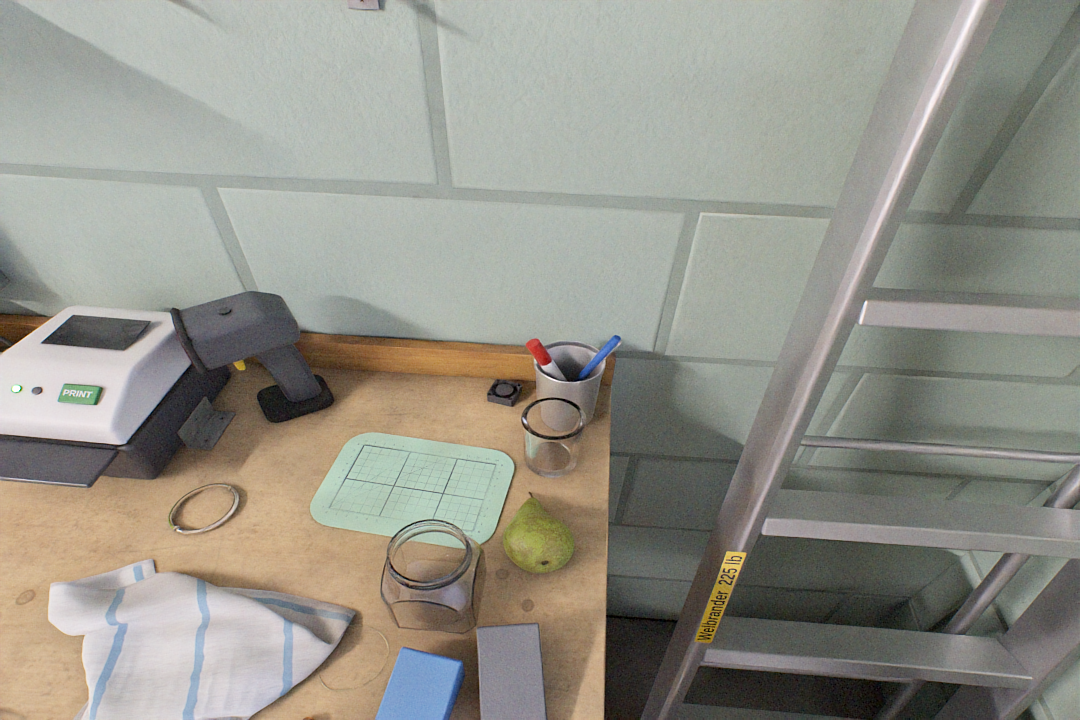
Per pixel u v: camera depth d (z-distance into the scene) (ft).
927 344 2.346
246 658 1.668
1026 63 1.602
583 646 1.777
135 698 1.587
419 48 1.671
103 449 1.981
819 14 1.544
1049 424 2.639
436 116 1.814
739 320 2.322
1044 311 1.574
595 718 1.640
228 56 1.723
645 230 2.057
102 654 1.671
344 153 1.921
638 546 3.757
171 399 2.160
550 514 2.100
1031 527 2.144
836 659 2.625
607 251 2.131
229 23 1.658
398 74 1.726
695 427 2.834
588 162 1.883
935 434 2.744
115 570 1.911
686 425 2.828
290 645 1.716
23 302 2.526
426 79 1.735
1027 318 1.582
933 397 2.564
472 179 1.953
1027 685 2.607
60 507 2.078
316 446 2.292
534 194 1.987
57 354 2.011
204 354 1.997
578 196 1.981
